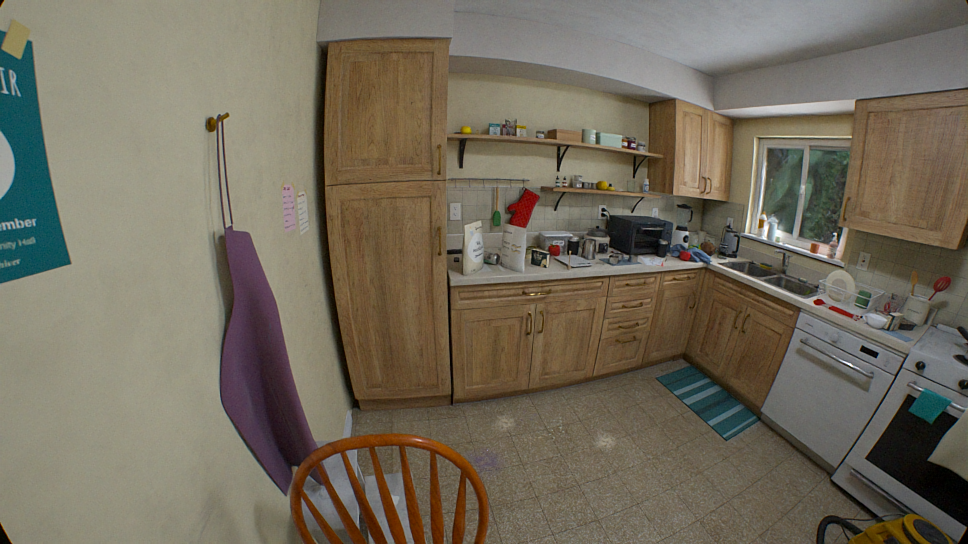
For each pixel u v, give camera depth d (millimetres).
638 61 1780
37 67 153
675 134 2025
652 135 2281
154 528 257
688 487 1201
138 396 302
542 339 1906
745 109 1753
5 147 138
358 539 541
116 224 289
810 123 1448
